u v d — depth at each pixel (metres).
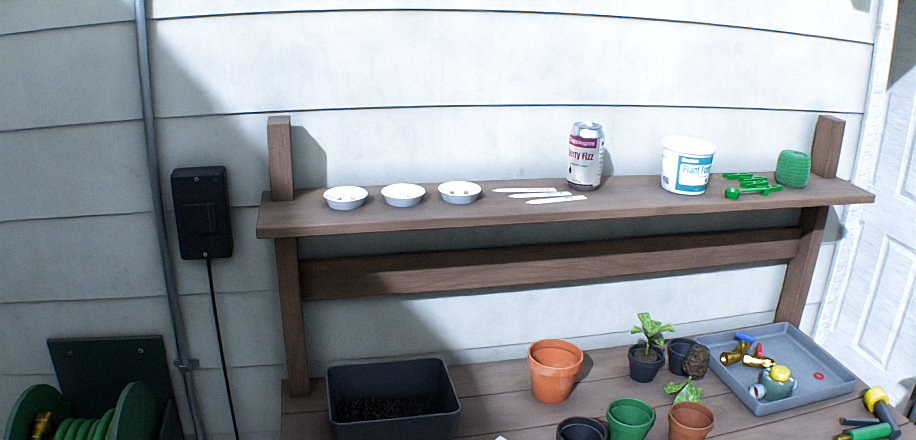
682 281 1.459
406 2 1.101
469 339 1.388
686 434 1.067
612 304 1.437
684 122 1.307
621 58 1.224
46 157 1.061
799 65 1.315
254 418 1.354
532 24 1.166
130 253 1.163
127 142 1.088
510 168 1.261
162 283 1.197
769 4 1.243
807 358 1.387
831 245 1.537
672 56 1.245
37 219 1.099
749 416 1.202
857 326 2.473
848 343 2.528
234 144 1.134
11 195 1.066
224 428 1.347
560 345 1.312
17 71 0.992
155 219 1.153
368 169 1.203
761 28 1.258
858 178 1.446
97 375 1.224
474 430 1.183
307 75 1.115
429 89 1.169
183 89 1.075
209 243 1.141
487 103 1.201
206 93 1.087
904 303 2.207
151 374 1.249
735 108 1.322
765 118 1.347
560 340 1.308
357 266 1.225
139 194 1.125
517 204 1.116
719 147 1.346
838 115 1.391
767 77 1.307
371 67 1.134
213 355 1.277
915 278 2.147
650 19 1.209
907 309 2.185
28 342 1.179
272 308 1.269
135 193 1.122
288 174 1.091
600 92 1.239
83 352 1.199
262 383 1.329
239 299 1.248
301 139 1.157
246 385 1.322
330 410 1.073
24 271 1.125
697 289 1.478
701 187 1.187
